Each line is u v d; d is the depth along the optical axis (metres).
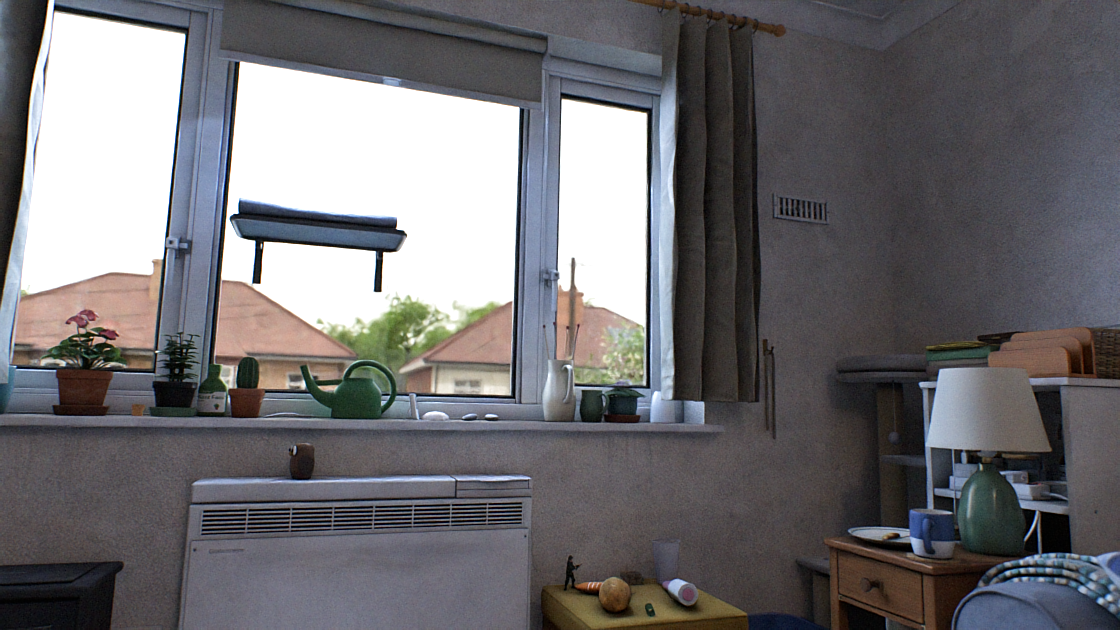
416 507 1.801
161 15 2.046
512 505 1.884
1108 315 1.901
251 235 1.998
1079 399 1.568
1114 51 1.930
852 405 2.505
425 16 2.168
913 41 2.612
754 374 2.167
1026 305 2.126
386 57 2.144
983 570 1.420
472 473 2.030
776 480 2.365
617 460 2.184
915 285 2.531
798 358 2.453
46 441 1.700
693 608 1.765
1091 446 1.563
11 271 1.639
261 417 1.932
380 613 1.740
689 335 2.187
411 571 1.776
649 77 2.551
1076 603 1.184
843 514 2.438
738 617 1.736
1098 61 1.969
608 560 2.135
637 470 2.202
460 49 2.227
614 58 2.436
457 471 2.017
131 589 1.721
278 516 1.693
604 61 2.459
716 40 2.343
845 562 1.614
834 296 2.536
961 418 1.521
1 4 1.639
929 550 1.406
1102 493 1.557
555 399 2.133
